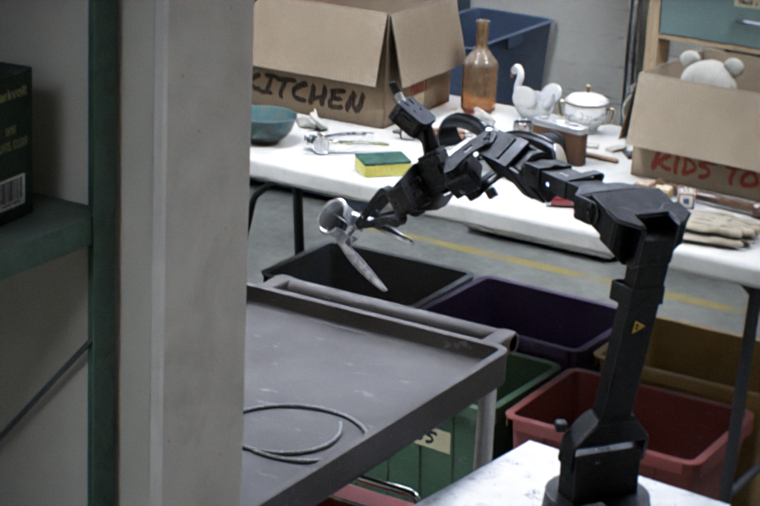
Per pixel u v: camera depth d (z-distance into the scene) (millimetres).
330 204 2677
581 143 4277
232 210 2021
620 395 2339
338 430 2568
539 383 4275
